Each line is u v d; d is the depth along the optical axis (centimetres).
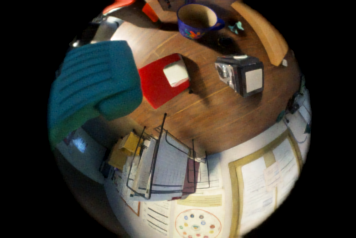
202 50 16.5
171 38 14.1
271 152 29.0
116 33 8.3
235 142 53.9
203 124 38.9
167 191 21.8
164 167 26.1
